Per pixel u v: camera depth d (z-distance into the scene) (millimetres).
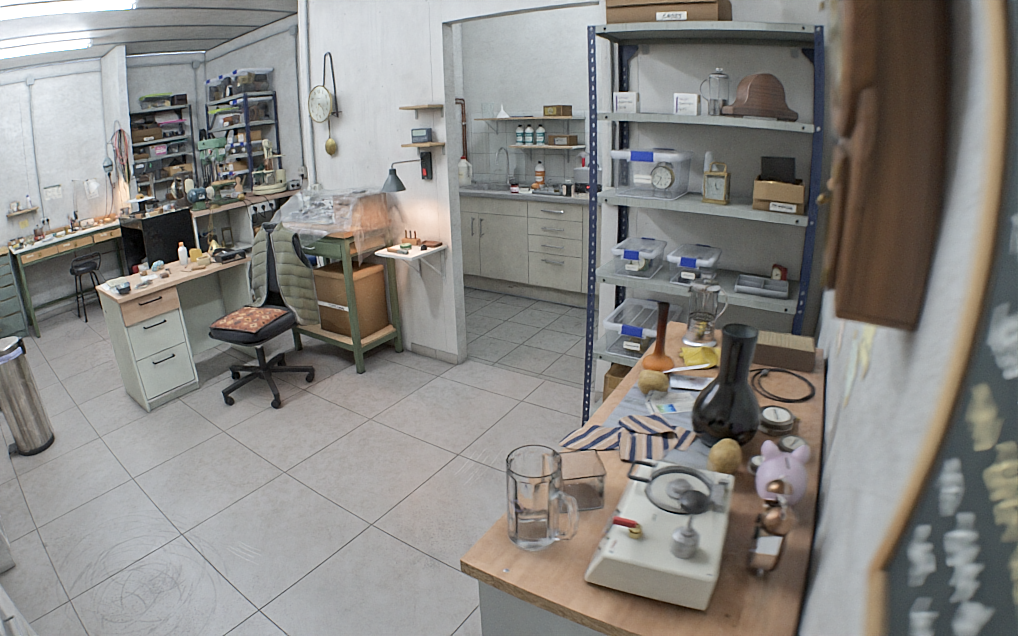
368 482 2271
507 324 4034
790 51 1812
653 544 672
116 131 4320
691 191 2261
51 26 2836
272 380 2974
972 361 233
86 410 2765
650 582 642
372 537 1934
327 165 3557
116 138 4356
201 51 5505
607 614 641
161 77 5165
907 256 390
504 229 4449
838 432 808
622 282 2168
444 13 2674
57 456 2263
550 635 718
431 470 2358
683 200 1995
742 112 1751
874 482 449
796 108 1879
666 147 2264
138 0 2969
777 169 1883
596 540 785
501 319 4136
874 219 400
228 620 1473
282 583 1671
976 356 227
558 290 4406
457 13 2631
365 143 3290
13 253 3650
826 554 587
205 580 1636
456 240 3172
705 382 1235
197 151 5824
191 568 1683
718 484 763
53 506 1877
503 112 4515
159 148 5115
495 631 795
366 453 2488
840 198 432
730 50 1956
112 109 4468
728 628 585
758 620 587
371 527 1989
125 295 2560
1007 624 108
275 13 4347
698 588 608
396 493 2200
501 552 772
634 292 2573
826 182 1899
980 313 225
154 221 3538
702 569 615
